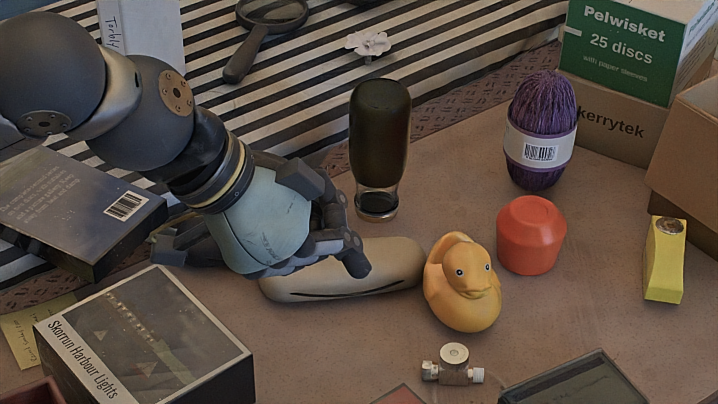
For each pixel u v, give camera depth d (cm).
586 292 111.7
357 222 118.5
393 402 99.4
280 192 81.5
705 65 129.6
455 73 130.7
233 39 132.8
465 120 131.8
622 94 121.7
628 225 119.0
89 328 98.3
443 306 104.9
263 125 120.8
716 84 114.1
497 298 105.2
